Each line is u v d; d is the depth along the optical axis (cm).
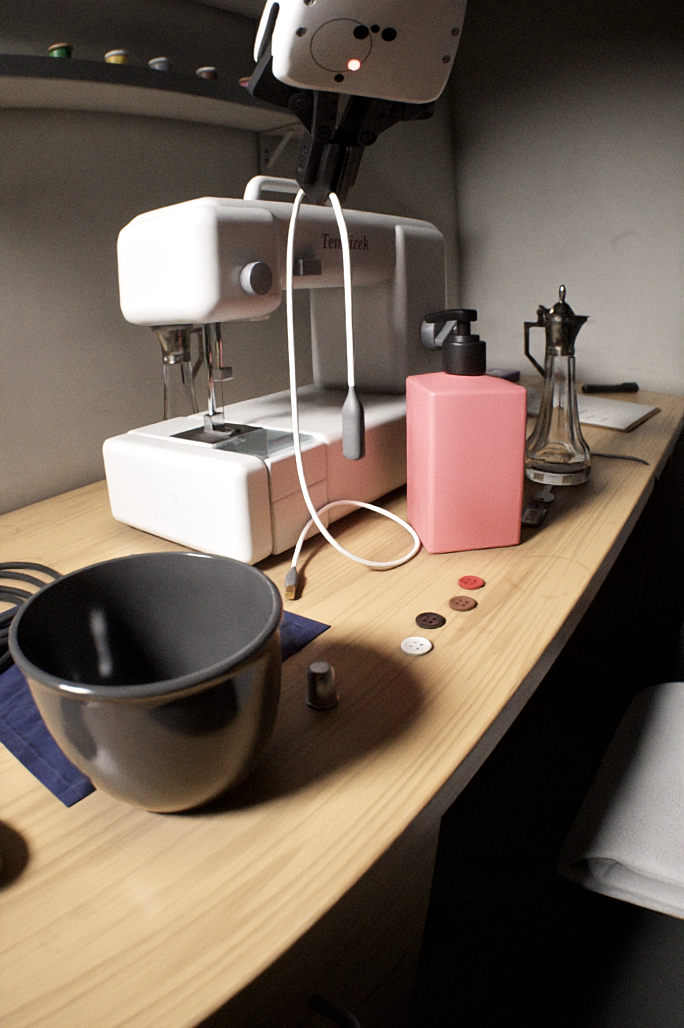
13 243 55.3
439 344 64.9
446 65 26.9
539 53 103.8
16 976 14.2
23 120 51.6
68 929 16.9
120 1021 13.3
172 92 56.2
